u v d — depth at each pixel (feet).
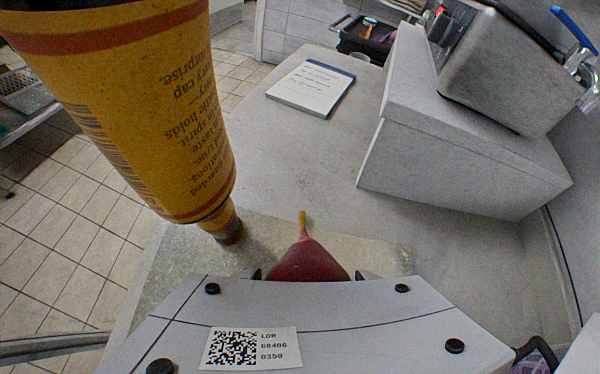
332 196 0.725
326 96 0.995
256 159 0.653
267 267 0.477
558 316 0.681
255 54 4.883
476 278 0.776
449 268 0.755
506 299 0.766
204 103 0.176
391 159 0.682
